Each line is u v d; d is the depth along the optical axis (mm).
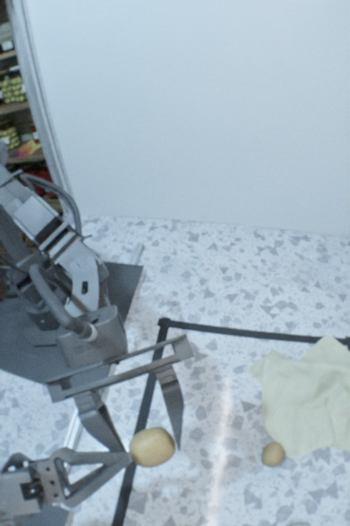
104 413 263
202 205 880
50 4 465
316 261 785
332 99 556
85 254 281
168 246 852
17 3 430
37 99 637
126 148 770
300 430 466
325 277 740
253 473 420
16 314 659
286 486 395
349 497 356
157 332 649
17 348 590
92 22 504
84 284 280
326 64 497
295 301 690
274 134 664
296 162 709
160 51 552
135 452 237
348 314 649
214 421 499
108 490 405
